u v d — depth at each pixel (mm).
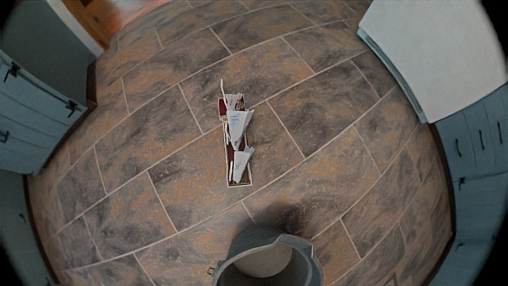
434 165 603
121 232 534
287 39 783
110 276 451
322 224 561
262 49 761
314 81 716
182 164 620
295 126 660
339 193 591
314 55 758
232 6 867
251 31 796
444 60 303
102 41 722
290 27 812
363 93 708
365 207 570
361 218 559
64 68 418
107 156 622
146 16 882
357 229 547
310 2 906
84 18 477
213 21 824
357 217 561
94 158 618
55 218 494
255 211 578
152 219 560
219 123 662
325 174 611
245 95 693
